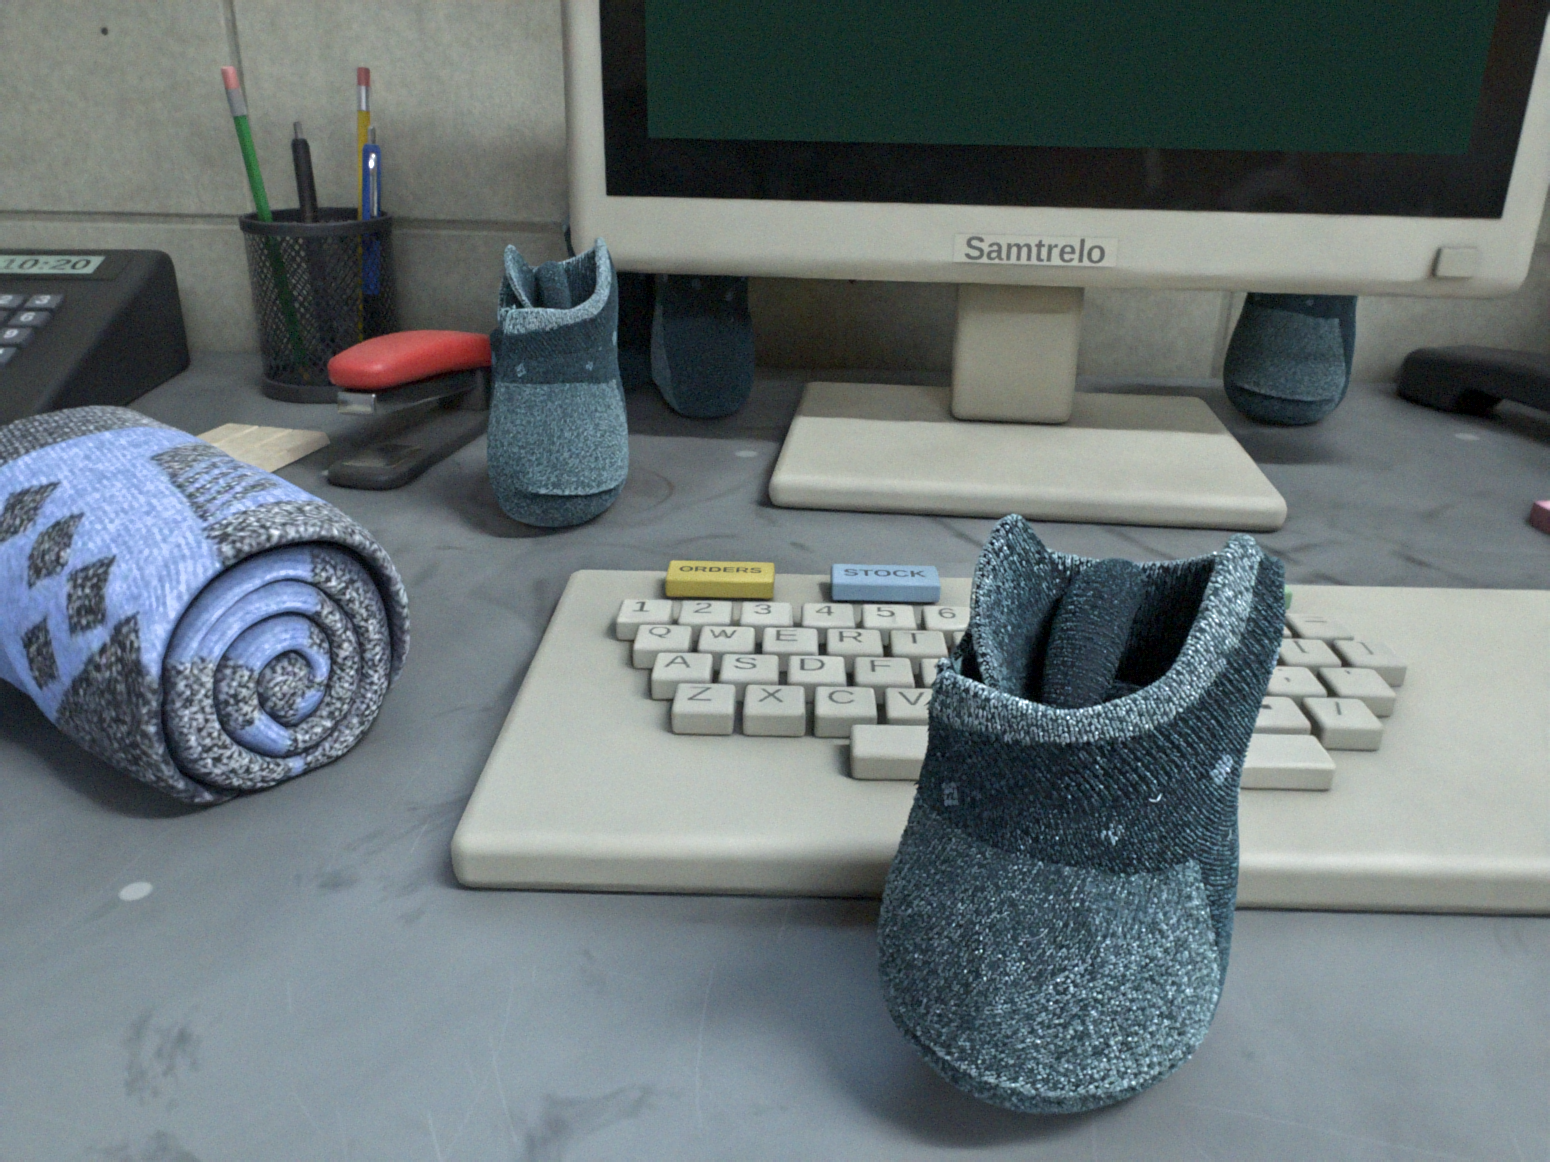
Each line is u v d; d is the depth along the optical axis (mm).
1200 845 210
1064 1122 236
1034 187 538
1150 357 797
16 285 702
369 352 564
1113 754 194
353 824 323
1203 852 212
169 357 746
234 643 316
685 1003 264
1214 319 785
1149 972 211
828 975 272
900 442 594
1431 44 501
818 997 266
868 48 524
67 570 319
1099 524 540
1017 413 623
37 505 340
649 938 283
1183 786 203
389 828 322
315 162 780
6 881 299
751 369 673
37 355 642
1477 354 699
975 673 220
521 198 782
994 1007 210
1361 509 563
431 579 474
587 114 548
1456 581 486
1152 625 217
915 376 787
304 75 761
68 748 356
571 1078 244
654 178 554
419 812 328
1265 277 544
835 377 781
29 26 759
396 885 300
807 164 545
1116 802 200
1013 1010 210
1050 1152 229
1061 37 514
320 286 738
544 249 793
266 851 312
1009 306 603
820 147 541
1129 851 203
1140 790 199
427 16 744
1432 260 533
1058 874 203
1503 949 284
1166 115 521
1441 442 665
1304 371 662
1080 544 517
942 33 519
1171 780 202
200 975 270
